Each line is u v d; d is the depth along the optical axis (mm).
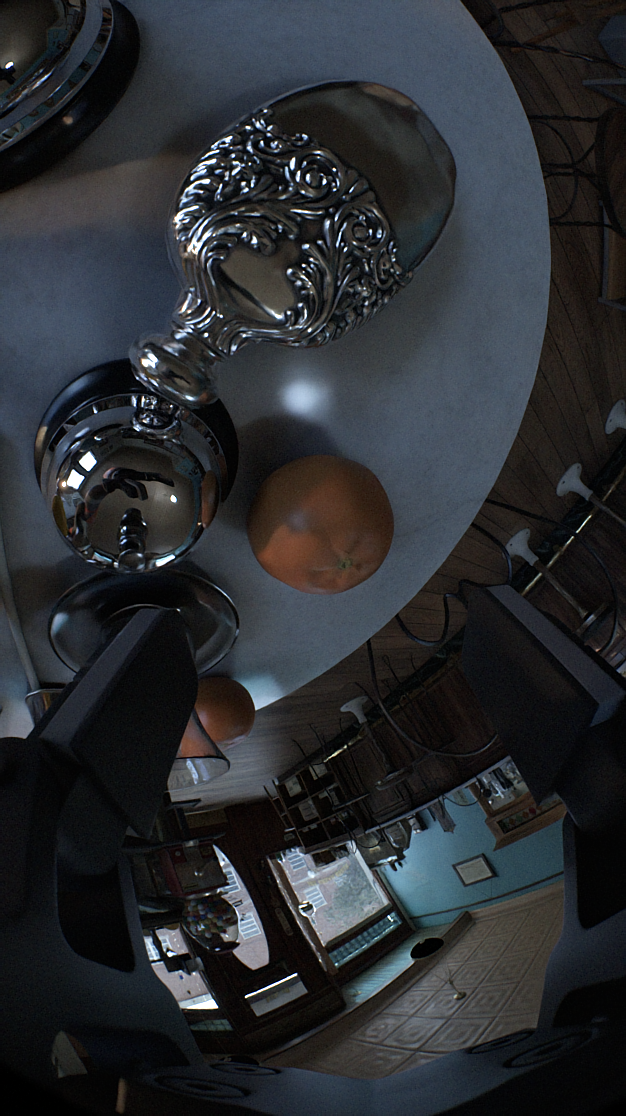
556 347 1182
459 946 2632
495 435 208
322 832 3362
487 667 59
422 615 2158
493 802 4065
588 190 704
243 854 3595
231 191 56
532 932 2123
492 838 3900
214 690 217
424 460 194
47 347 80
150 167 58
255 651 244
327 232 73
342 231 75
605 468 2110
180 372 79
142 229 72
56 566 130
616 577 1928
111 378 93
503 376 178
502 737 51
